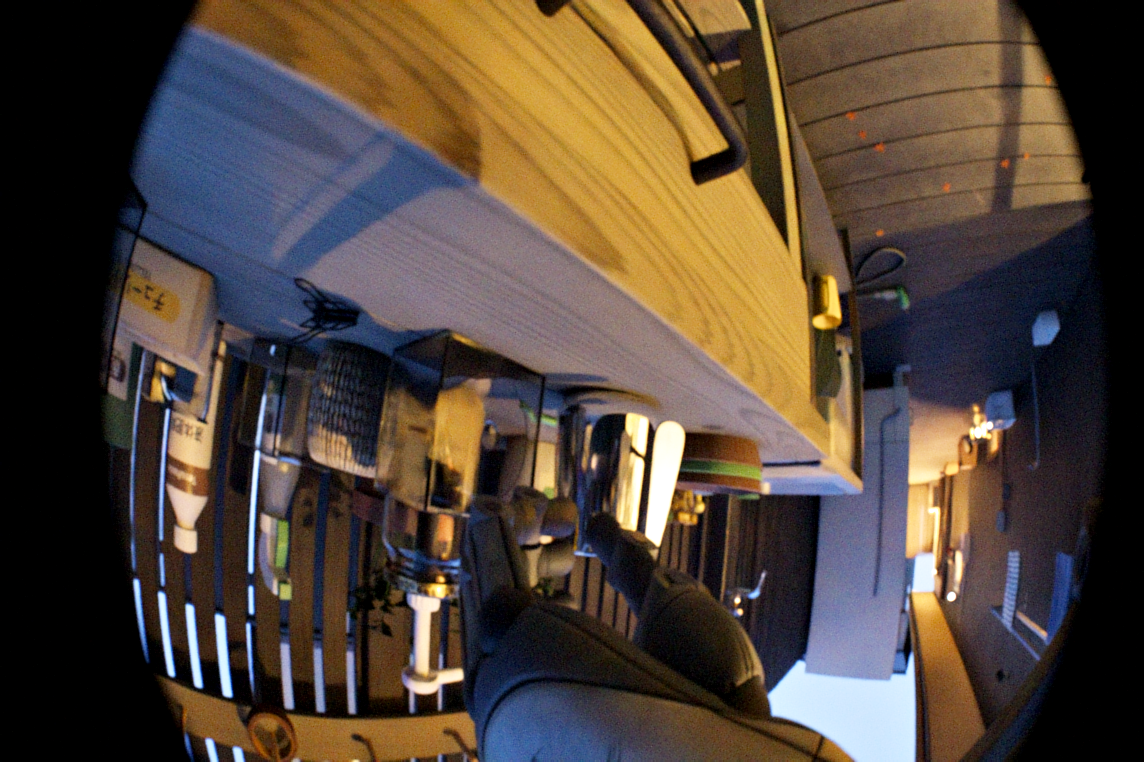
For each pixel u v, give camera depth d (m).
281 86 0.062
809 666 2.468
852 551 2.475
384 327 0.215
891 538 2.289
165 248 0.120
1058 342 1.290
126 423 0.171
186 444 0.247
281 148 0.081
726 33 0.568
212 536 0.354
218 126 0.065
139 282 0.102
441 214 0.115
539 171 0.118
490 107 0.104
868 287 1.677
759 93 0.520
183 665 0.254
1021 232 0.927
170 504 0.297
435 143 0.091
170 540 0.287
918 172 0.985
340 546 0.527
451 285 0.159
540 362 0.240
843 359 2.000
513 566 0.114
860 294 1.748
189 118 0.056
